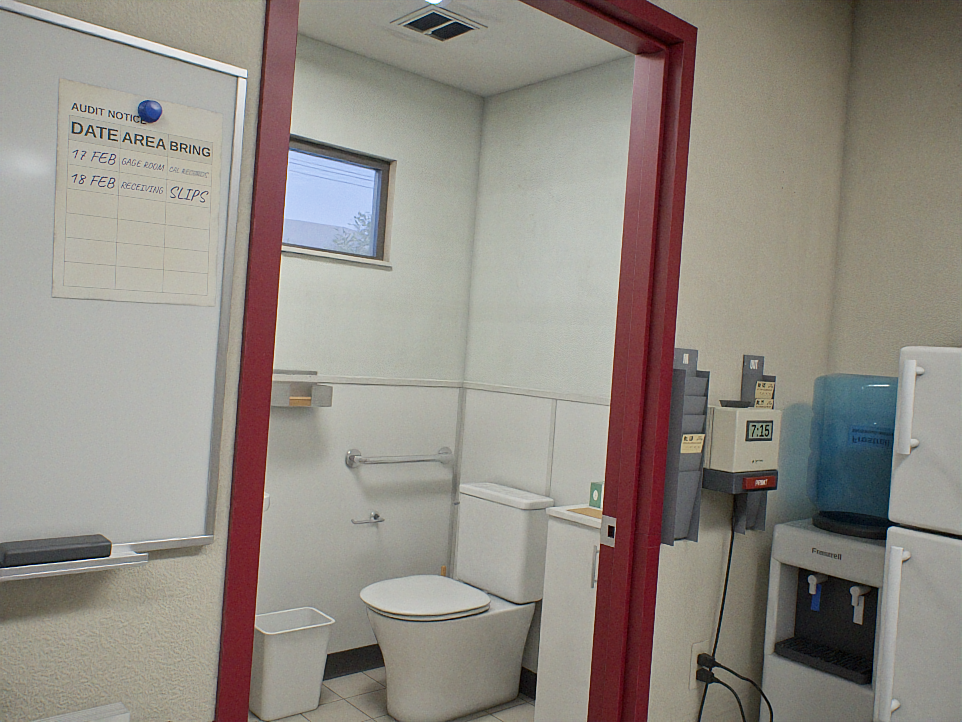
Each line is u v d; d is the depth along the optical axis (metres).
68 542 1.040
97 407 1.097
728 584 2.160
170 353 1.157
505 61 3.258
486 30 2.959
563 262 3.307
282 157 1.260
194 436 1.185
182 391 1.170
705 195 2.008
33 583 1.073
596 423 3.130
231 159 1.200
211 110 1.178
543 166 3.424
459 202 3.674
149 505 1.148
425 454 3.618
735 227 2.100
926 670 1.611
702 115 1.984
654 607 1.934
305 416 3.221
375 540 3.466
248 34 1.228
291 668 2.963
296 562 3.226
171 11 1.152
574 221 3.274
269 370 1.263
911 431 1.656
